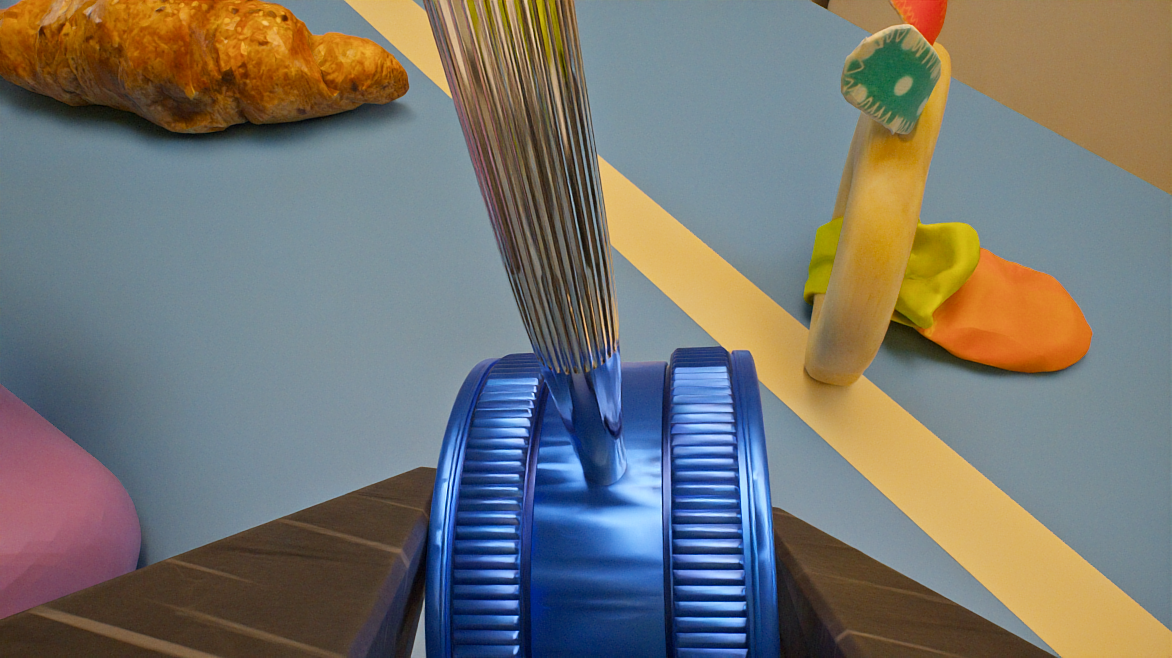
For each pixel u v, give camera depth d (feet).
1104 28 1.776
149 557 0.628
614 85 1.066
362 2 1.206
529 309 0.217
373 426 0.710
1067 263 0.851
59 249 0.854
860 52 0.484
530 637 0.287
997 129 1.007
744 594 0.272
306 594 0.225
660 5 1.208
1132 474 0.684
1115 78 1.803
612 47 1.128
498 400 0.325
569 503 0.295
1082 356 0.749
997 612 0.605
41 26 0.934
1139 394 0.739
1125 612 0.605
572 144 0.177
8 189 0.918
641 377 0.341
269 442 0.698
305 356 0.761
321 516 0.284
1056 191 0.929
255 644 0.197
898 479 0.678
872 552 0.635
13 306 0.800
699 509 0.284
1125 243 0.872
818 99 1.048
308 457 0.689
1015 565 0.629
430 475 0.345
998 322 0.733
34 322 0.786
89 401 0.725
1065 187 0.934
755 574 0.274
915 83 0.515
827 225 0.777
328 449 0.694
